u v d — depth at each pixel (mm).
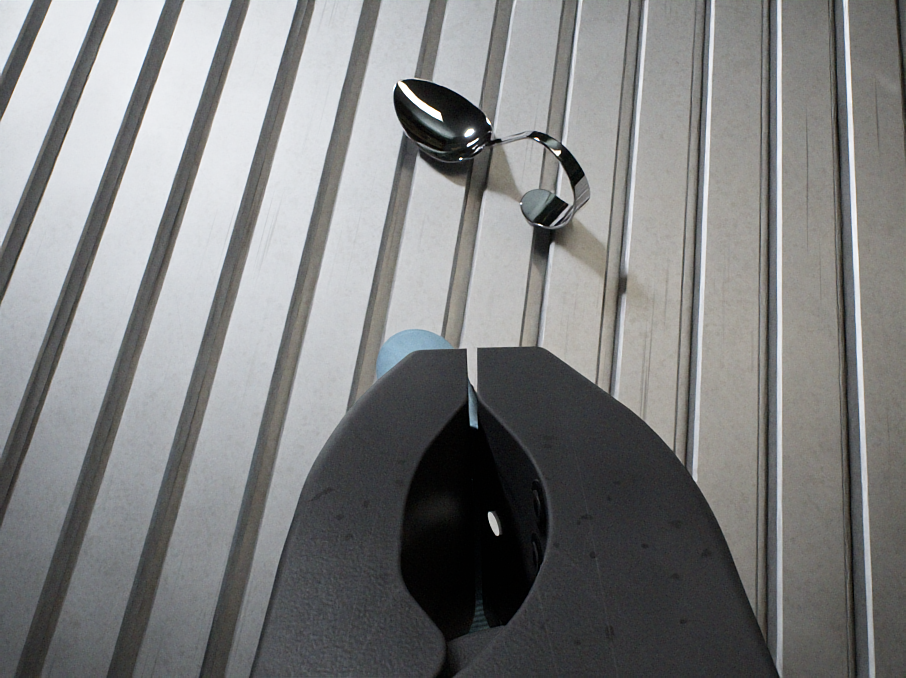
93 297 327
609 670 79
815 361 316
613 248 348
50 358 326
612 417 119
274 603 89
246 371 315
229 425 307
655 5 383
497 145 322
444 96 355
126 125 361
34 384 317
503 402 126
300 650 83
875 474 300
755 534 292
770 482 307
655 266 332
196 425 320
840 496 297
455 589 147
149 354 318
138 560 289
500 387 131
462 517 141
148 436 306
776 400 313
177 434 307
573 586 88
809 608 283
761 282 342
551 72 368
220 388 313
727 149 353
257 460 306
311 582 91
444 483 125
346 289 328
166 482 301
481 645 96
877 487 298
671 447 304
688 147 354
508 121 358
